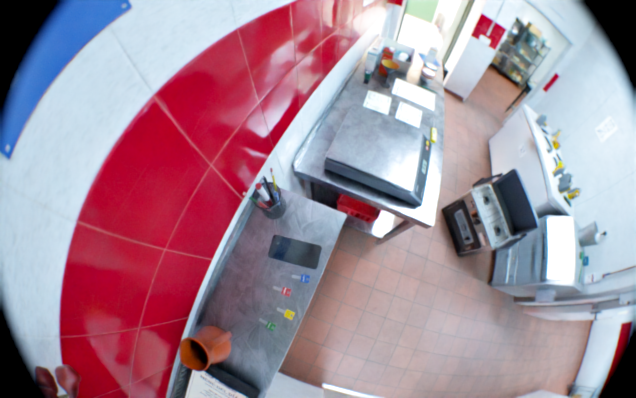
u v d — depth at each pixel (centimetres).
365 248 156.6
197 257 41.3
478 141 202.5
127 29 7.7
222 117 32.9
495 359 112.0
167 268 31.3
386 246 157.1
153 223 25.4
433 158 87.3
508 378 98.0
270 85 42.5
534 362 96.3
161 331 31.0
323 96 82.9
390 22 175.8
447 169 184.3
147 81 14.9
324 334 133.2
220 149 36.6
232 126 37.0
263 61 35.0
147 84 15.2
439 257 153.2
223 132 35.2
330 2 42.5
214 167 37.2
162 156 23.3
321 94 79.3
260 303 50.1
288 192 61.5
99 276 15.1
